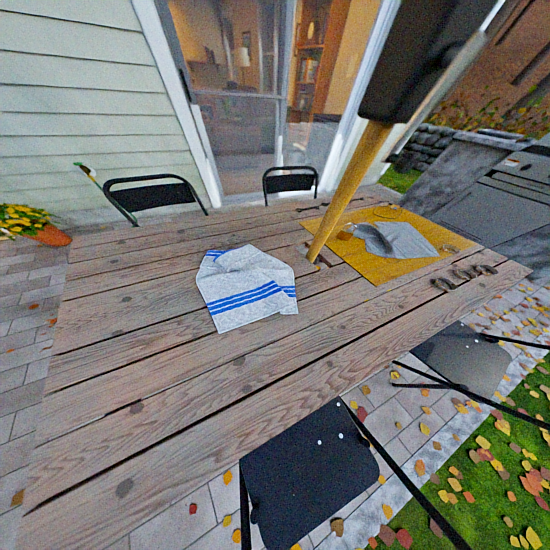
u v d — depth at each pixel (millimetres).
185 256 456
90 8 726
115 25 778
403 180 2936
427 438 743
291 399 266
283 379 284
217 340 318
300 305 380
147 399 254
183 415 245
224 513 581
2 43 720
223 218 590
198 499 596
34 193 1199
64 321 322
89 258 429
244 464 385
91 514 186
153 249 466
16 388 762
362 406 803
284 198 2178
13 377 787
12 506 562
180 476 208
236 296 380
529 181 1218
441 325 370
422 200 1837
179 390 264
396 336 346
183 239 502
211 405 255
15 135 947
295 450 406
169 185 737
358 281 438
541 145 1203
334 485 374
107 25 771
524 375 938
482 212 1491
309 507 352
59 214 1378
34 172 1103
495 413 816
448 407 822
